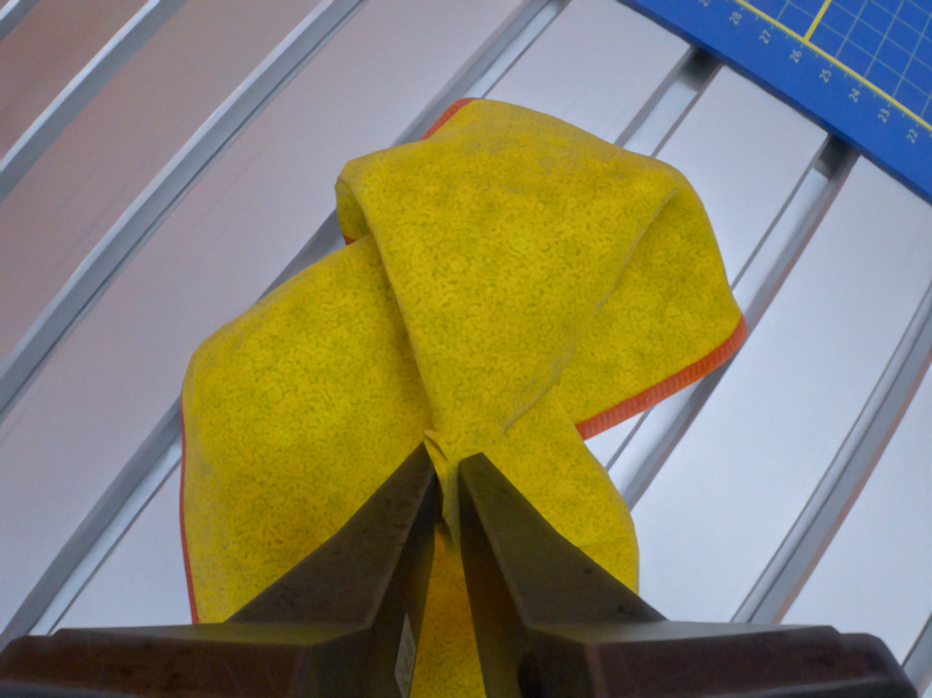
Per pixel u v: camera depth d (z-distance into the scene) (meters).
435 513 0.119
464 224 0.119
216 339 0.138
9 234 0.162
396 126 0.167
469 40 0.173
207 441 0.134
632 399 0.150
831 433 0.151
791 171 0.165
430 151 0.130
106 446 0.151
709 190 0.164
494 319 0.116
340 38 0.173
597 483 0.132
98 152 0.167
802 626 0.051
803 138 0.167
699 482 0.149
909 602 0.142
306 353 0.130
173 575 0.145
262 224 0.162
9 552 0.145
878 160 0.164
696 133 0.167
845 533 0.146
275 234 0.162
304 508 0.131
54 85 0.172
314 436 0.132
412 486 0.102
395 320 0.135
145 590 0.144
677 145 0.166
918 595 0.143
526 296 0.118
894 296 0.158
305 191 0.164
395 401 0.137
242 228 0.162
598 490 0.131
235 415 0.130
